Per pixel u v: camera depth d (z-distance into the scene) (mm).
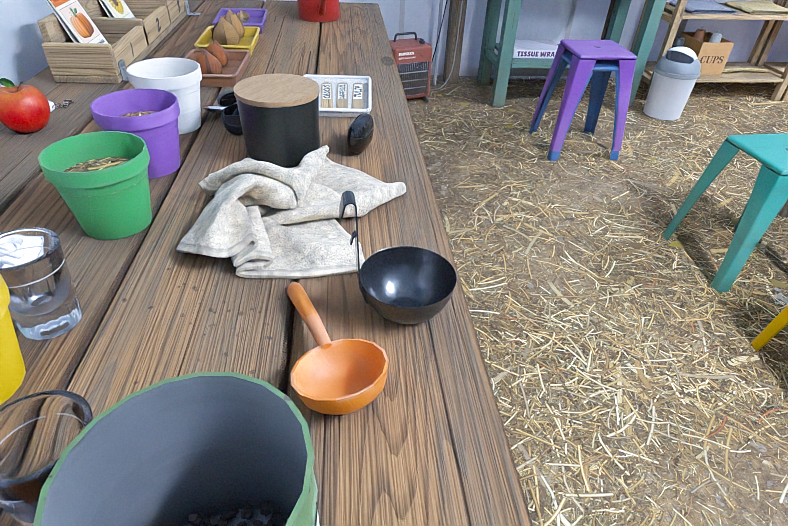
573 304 1708
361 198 544
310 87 621
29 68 941
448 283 440
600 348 1554
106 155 530
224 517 282
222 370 385
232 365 389
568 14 3349
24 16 932
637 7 3356
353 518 302
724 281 1768
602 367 1494
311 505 207
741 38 3551
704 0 3231
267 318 431
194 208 561
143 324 420
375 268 451
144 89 617
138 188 496
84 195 469
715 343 1590
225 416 247
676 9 2981
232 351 400
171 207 561
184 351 399
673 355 1543
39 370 380
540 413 1358
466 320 439
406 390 378
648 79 3271
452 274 434
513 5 2781
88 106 773
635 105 3225
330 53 1040
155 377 378
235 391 236
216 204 491
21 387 367
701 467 1253
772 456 1286
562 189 2330
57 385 370
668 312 1695
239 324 424
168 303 441
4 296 335
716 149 2741
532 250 1944
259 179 492
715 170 1811
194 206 564
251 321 427
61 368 382
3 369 346
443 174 2401
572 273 1841
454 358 404
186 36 1094
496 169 2462
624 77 2370
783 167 1578
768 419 1374
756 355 1557
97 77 843
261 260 478
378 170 649
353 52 1052
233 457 268
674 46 3200
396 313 400
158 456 246
